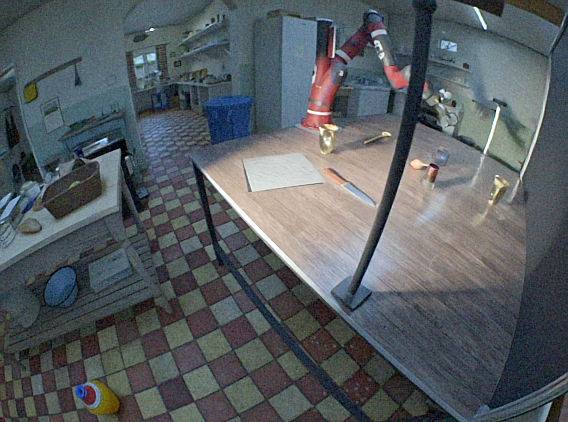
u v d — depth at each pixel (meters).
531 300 0.284
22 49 0.626
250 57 2.500
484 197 0.729
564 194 0.281
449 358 0.288
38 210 0.619
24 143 2.751
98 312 0.900
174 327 1.074
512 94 1.991
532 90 1.596
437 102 0.838
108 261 1.107
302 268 0.472
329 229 0.568
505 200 0.725
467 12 1.512
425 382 0.264
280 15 1.801
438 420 0.252
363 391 0.826
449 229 0.569
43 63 0.969
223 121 2.187
